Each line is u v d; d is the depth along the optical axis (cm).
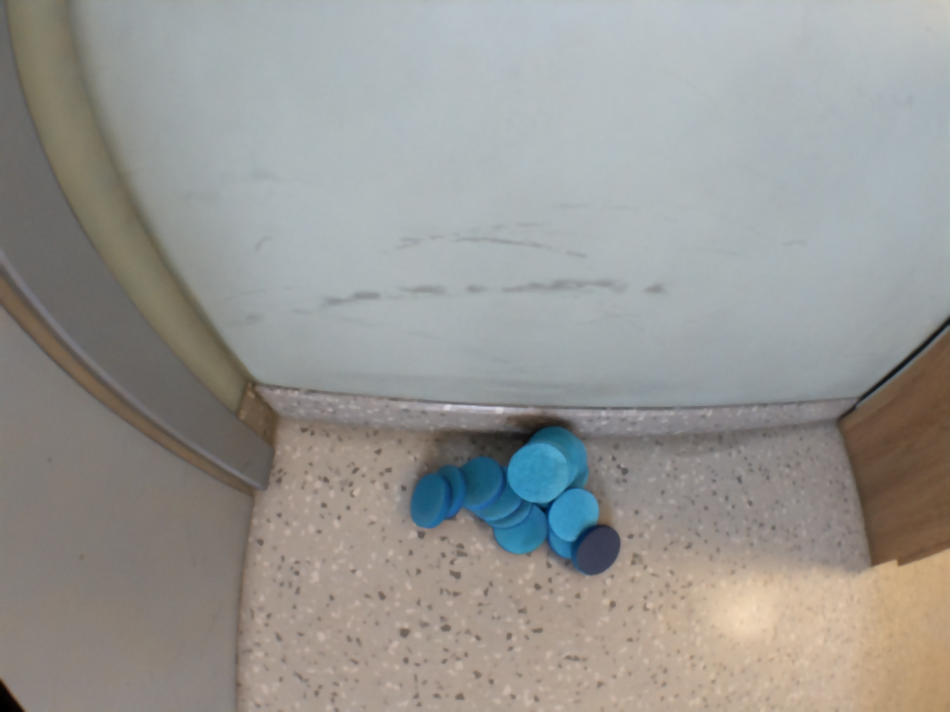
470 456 51.0
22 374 8.7
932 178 12.9
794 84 12.9
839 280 26.0
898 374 41.6
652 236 24.5
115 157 15.3
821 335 34.0
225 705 19.5
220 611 27.3
